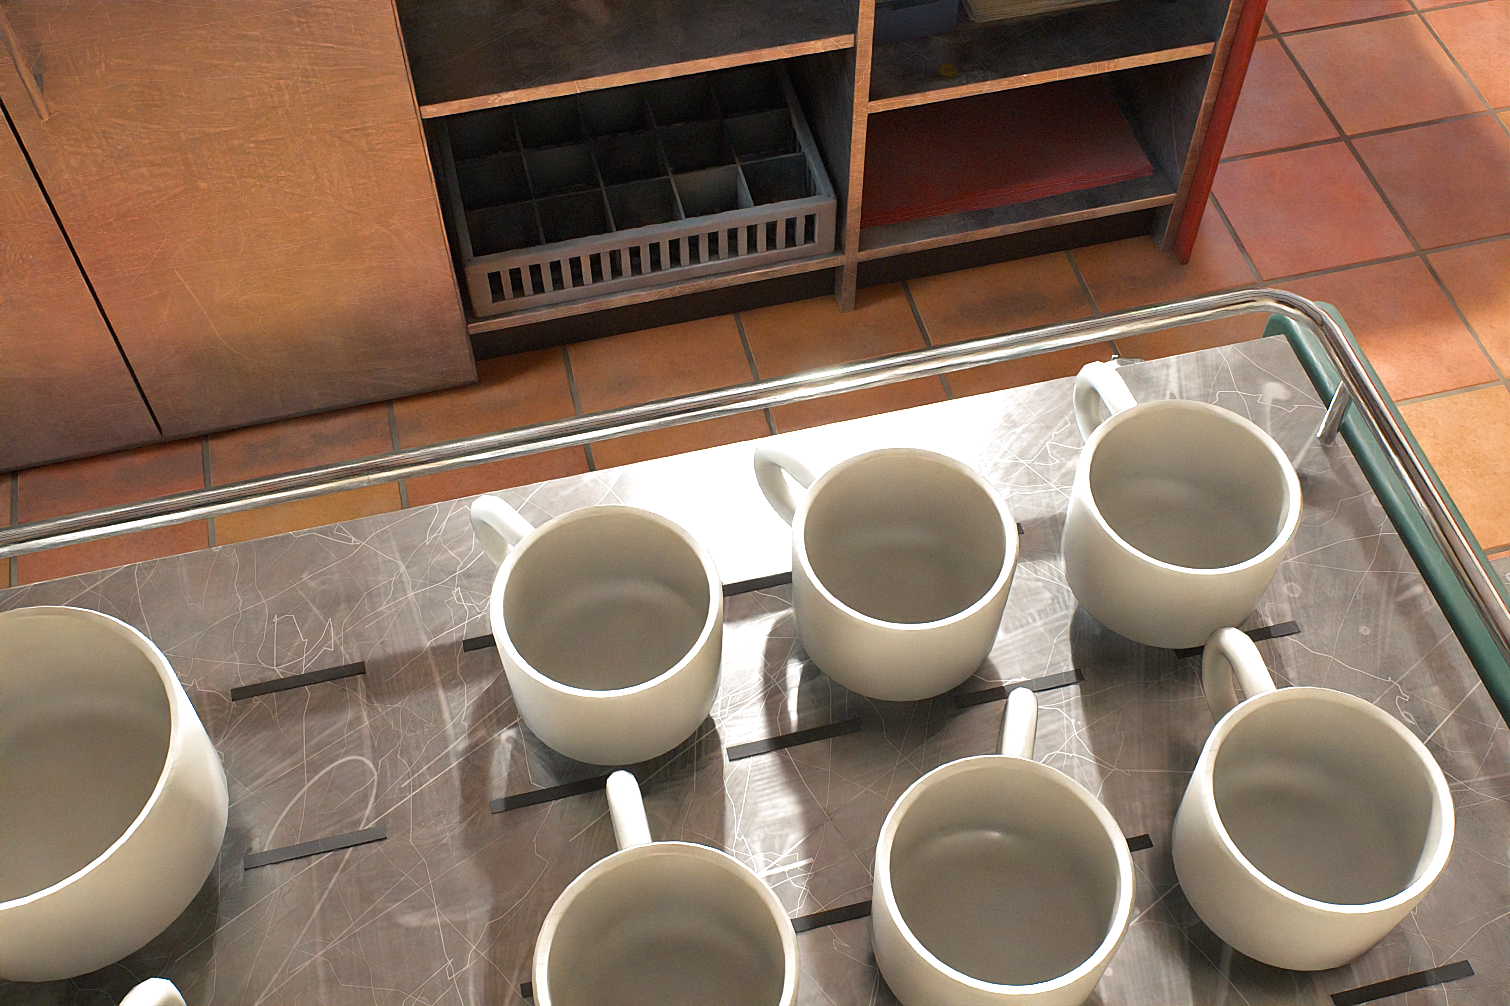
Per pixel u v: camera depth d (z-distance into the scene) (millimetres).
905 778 479
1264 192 2494
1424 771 424
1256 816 456
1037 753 484
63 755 468
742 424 2245
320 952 451
